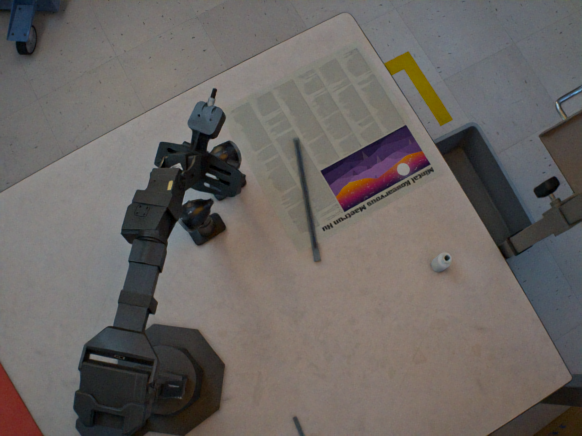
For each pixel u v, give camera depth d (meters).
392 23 2.375
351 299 1.364
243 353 1.342
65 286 1.366
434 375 1.334
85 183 1.411
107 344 0.912
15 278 1.369
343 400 1.324
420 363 1.339
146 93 2.316
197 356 1.331
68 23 2.373
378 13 2.383
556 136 1.101
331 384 1.330
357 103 1.449
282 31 2.366
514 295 1.367
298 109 1.445
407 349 1.344
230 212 1.399
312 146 1.429
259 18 2.376
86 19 2.376
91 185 1.410
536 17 2.388
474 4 2.395
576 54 2.360
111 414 0.887
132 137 1.432
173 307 1.359
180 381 1.169
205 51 2.349
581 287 2.186
